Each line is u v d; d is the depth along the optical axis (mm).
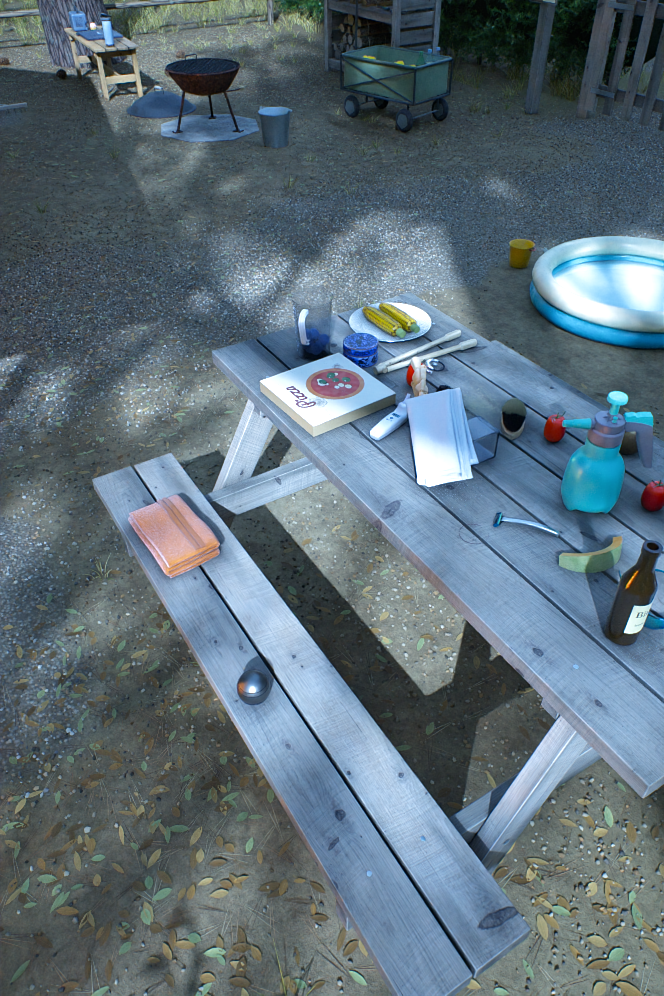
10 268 4420
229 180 5606
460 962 1242
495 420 1898
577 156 5914
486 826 1462
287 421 1906
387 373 2078
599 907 1718
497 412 1924
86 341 3759
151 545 1947
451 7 8469
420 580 2491
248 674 1592
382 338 2220
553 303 3752
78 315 3964
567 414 1915
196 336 3790
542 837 1839
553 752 1358
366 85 6570
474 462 1675
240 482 2261
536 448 1807
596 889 1747
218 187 5476
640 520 1607
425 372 1893
